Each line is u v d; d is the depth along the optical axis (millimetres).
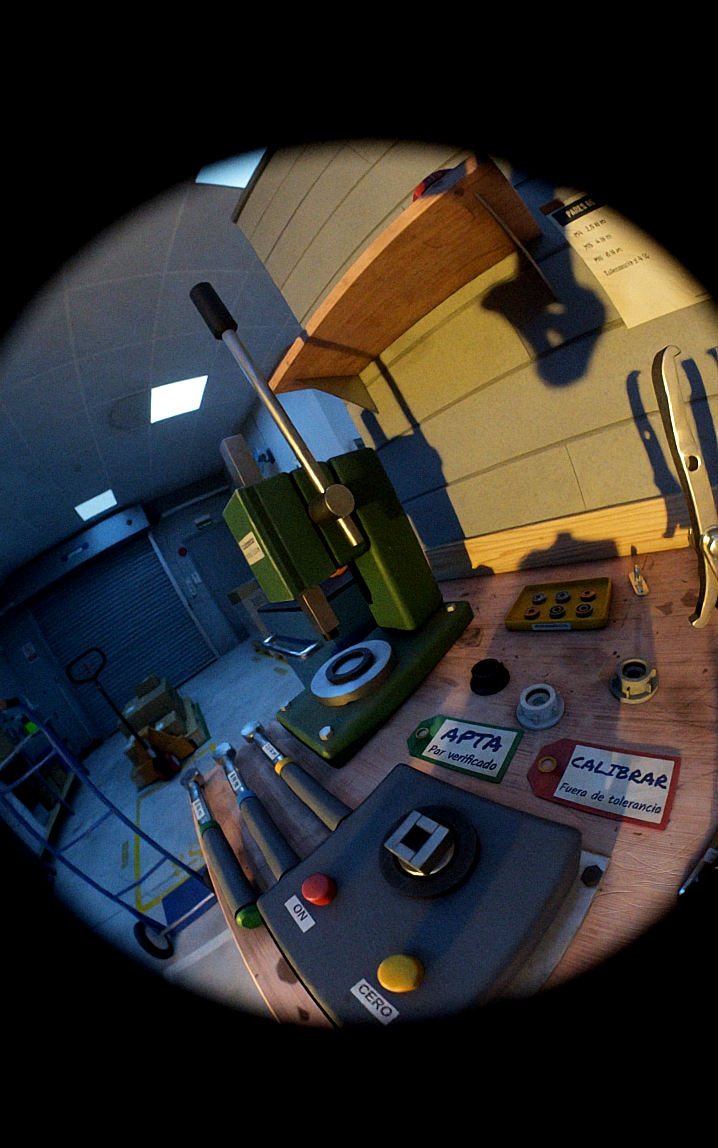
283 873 169
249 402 3177
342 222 324
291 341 2349
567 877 70
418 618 409
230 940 543
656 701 159
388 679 338
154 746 1756
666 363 94
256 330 1936
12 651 2495
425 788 141
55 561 2890
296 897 98
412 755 255
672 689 156
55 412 1267
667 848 72
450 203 140
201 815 233
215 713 2630
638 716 161
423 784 145
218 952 487
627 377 247
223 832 234
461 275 280
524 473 433
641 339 203
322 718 321
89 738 3126
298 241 397
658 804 98
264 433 3448
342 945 69
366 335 390
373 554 380
